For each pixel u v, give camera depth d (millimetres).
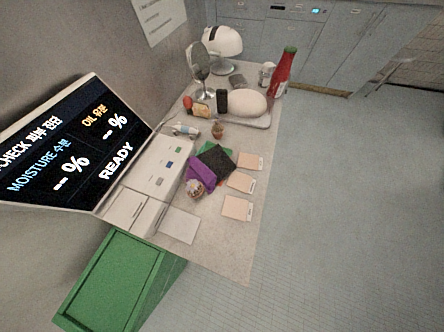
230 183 453
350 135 1472
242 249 370
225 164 453
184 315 828
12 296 342
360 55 1345
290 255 963
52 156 263
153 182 406
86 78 290
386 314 812
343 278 896
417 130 1486
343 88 1646
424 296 846
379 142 1419
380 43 1232
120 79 395
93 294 417
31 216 332
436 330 776
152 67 489
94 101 307
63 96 264
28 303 378
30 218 332
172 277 666
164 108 616
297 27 1323
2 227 294
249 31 1475
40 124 243
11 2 208
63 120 268
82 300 411
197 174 453
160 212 385
